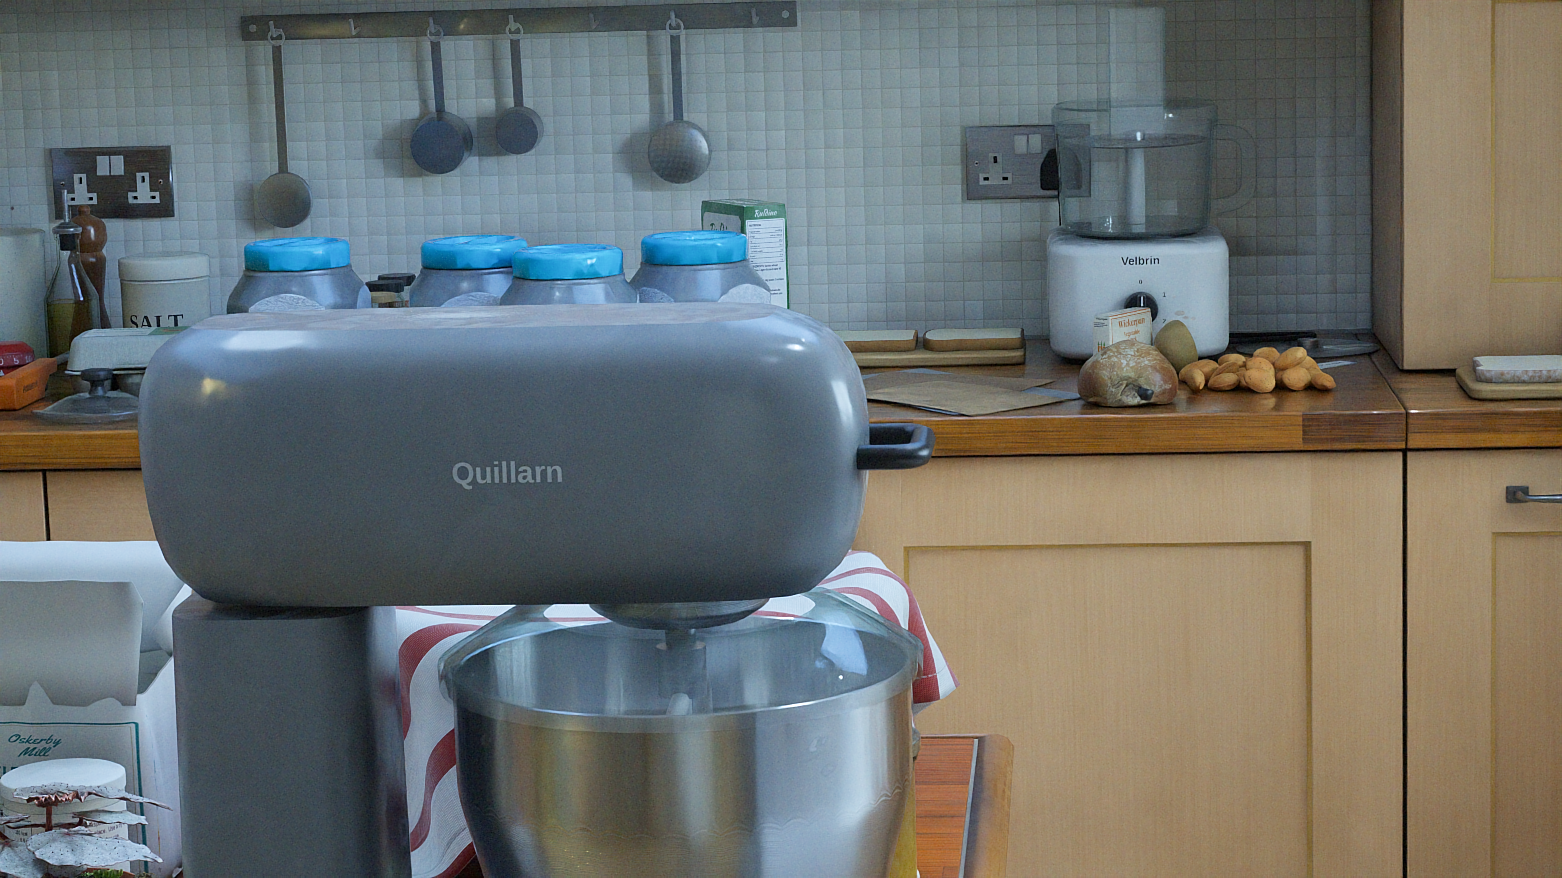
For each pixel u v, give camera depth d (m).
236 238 4.058
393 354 1.419
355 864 1.462
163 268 3.875
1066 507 3.420
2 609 1.798
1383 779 3.436
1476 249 3.582
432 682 1.814
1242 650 3.435
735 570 1.419
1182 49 3.926
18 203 4.073
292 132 4.031
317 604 1.443
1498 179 3.575
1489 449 3.375
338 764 1.452
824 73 3.966
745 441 1.407
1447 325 3.597
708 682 1.555
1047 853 3.486
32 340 3.979
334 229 4.045
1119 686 3.452
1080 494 3.417
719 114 3.984
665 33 3.975
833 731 1.410
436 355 1.417
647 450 1.408
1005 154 3.954
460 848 1.799
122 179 4.049
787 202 3.994
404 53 4.005
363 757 1.460
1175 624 3.436
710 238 3.578
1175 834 3.471
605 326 1.422
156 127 4.044
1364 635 3.414
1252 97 3.928
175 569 1.459
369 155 4.028
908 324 4.005
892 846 1.470
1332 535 3.401
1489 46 3.547
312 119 4.027
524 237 4.027
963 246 3.985
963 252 3.986
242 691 1.448
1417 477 3.385
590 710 1.576
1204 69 3.928
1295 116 3.928
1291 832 3.460
